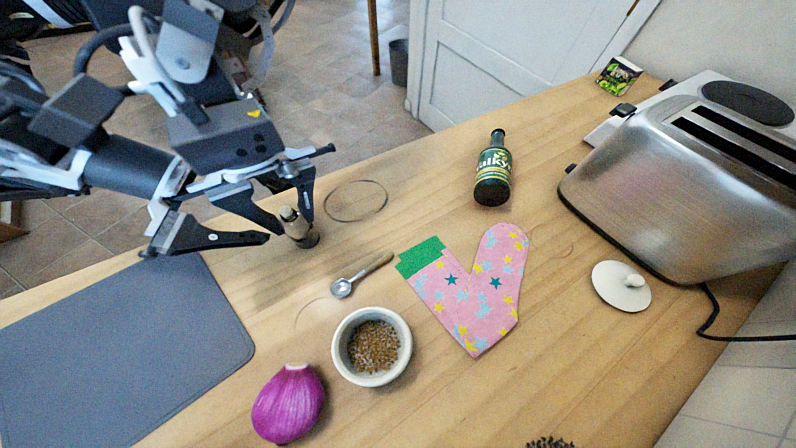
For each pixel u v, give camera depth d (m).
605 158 0.380
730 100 0.565
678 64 0.725
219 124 0.184
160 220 0.240
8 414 0.276
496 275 0.393
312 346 0.329
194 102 0.173
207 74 0.204
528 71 1.095
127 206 1.418
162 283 0.359
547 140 0.581
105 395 0.289
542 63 1.039
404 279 0.385
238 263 0.383
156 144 1.682
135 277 0.361
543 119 0.624
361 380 0.264
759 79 0.628
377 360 0.309
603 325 0.366
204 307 0.345
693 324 0.375
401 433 0.288
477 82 1.357
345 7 3.058
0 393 0.284
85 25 2.367
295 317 0.347
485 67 1.253
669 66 0.741
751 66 0.628
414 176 0.498
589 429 0.300
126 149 0.225
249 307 0.350
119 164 0.220
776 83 0.612
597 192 0.411
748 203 0.280
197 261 0.379
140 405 0.286
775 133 0.328
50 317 0.328
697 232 0.329
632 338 0.359
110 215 1.382
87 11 0.281
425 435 0.288
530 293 0.385
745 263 0.314
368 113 1.992
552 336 0.354
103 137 0.215
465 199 0.475
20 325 0.321
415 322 0.353
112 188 0.229
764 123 0.527
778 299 0.378
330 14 2.926
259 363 0.316
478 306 0.361
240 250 0.394
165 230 0.236
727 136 0.317
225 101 0.445
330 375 0.314
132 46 0.183
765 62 0.609
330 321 0.347
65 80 1.986
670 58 0.731
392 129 1.906
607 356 0.344
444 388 0.314
